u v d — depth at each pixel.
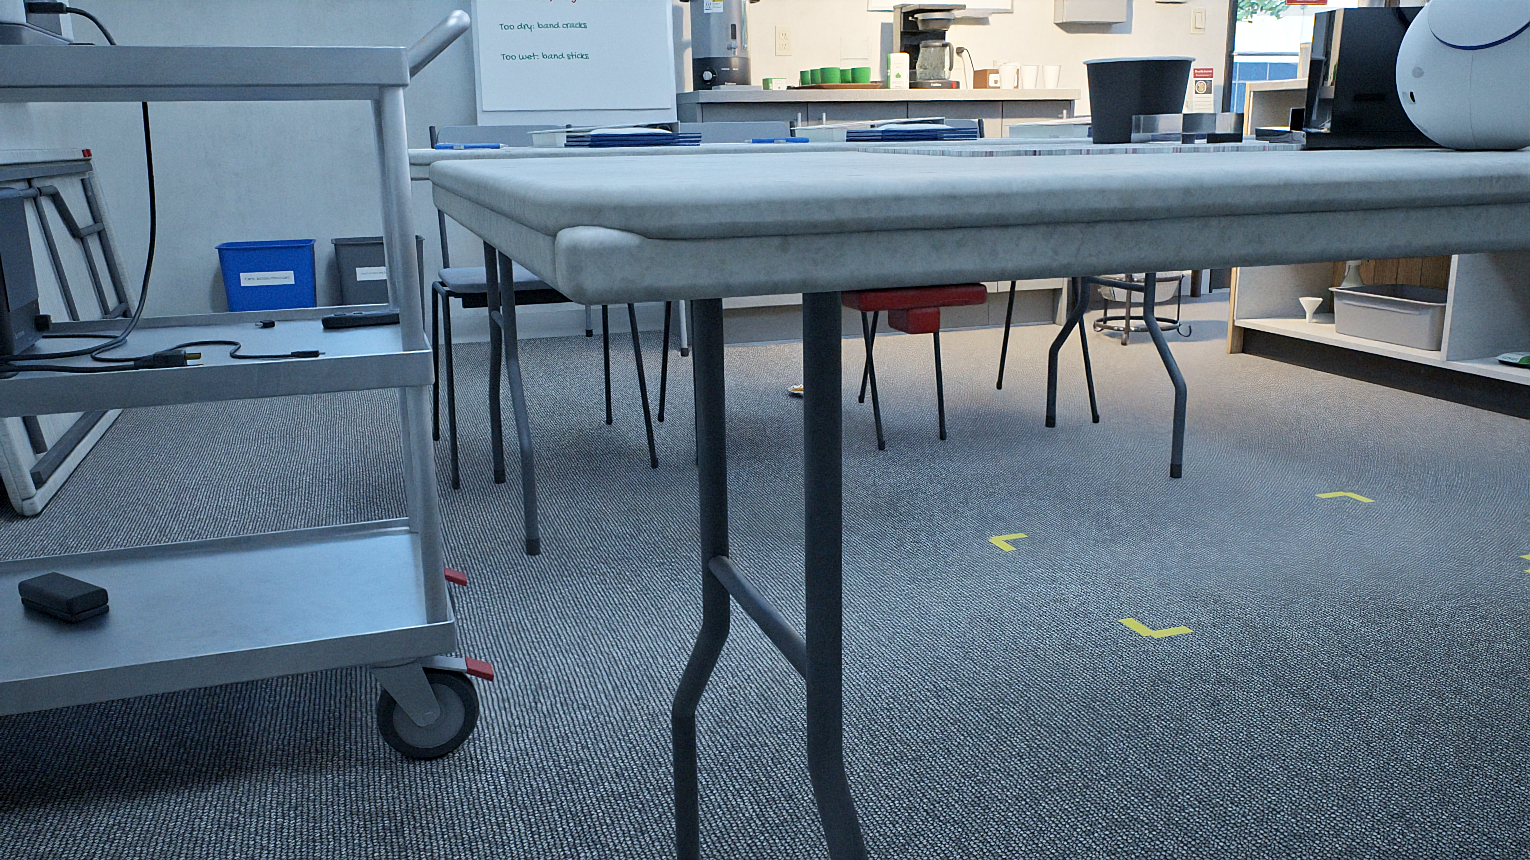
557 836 1.380
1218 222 0.549
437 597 1.479
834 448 0.773
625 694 1.729
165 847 1.371
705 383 1.012
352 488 2.780
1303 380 3.784
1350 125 0.911
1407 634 1.887
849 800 0.818
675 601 2.071
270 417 3.514
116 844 1.379
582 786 1.485
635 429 3.296
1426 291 3.864
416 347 1.406
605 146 2.292
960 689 1.727
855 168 0.644
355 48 1.309
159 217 4.330
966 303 0.526
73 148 3.827
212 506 2.660
